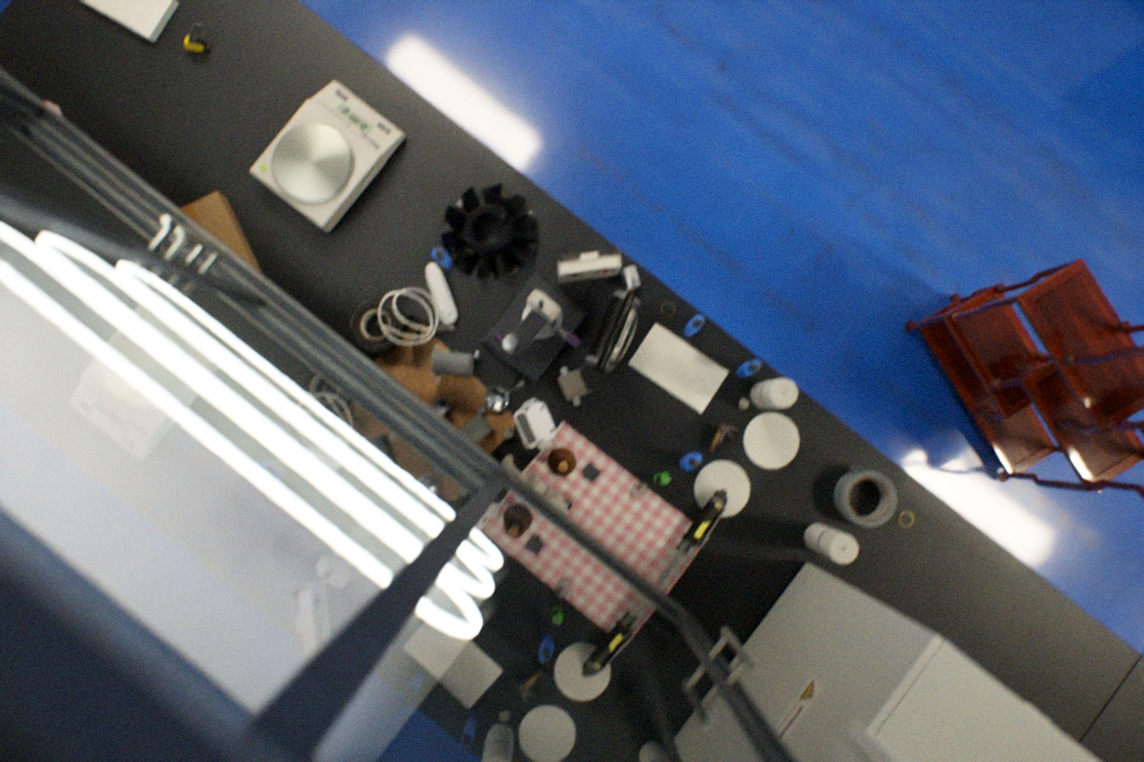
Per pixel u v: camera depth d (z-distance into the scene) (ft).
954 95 8.325
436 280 5.310
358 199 5.427
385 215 5.421
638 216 8.248
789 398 4.856
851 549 4.805
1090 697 5.236
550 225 5.417
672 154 8.286
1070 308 6.173
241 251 5.256
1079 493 8.083
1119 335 6.161
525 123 8.304
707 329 5.376
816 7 8.379
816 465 5.323
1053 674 5.244
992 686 3.472
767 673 4.646
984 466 8.099
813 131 8.301
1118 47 8.356
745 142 8.294
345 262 5.402
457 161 5.443
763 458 5.323
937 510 5.306
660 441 5.332
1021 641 5.256
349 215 5.421
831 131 8.301
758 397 5.117
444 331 5.311
